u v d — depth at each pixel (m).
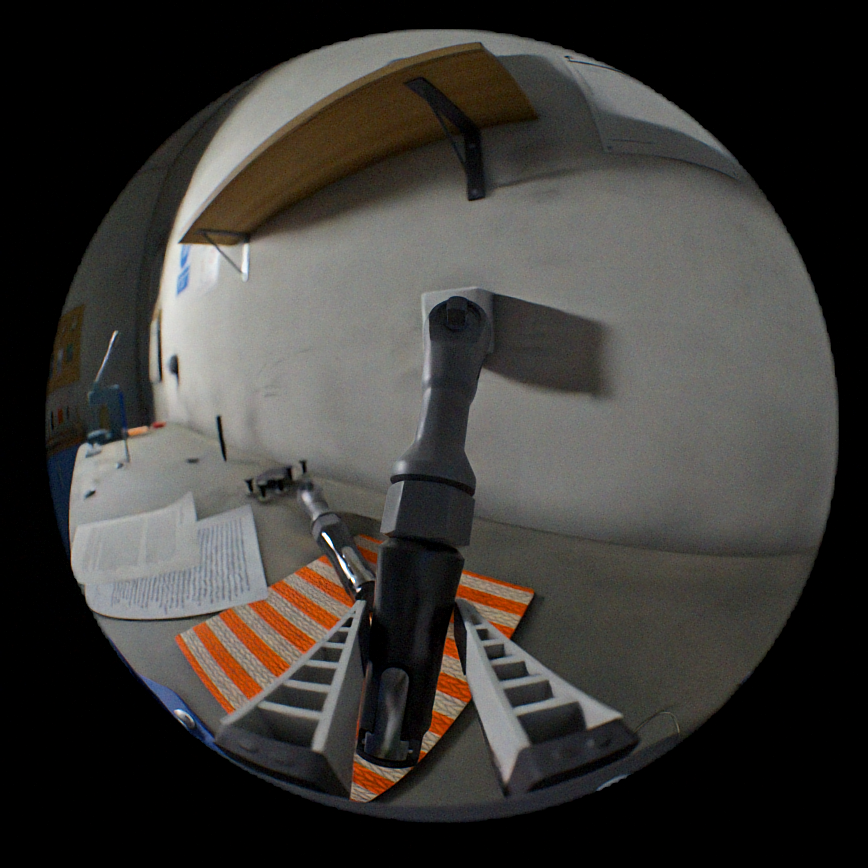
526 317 0.373
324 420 0.588
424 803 0.079
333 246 0.500
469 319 0.183
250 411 0.736
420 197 0.403
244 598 0.251
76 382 1.140
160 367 1.232
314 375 0.580
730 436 0.274
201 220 0.469
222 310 0.746
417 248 0.424
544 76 0.249
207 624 0.205
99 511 0.342
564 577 0.298
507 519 0.441
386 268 0.456
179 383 1.054
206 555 0.310
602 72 0.188
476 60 0.169
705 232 0.237
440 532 0.127
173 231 1.011
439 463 0.138
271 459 0.722
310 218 0.517
